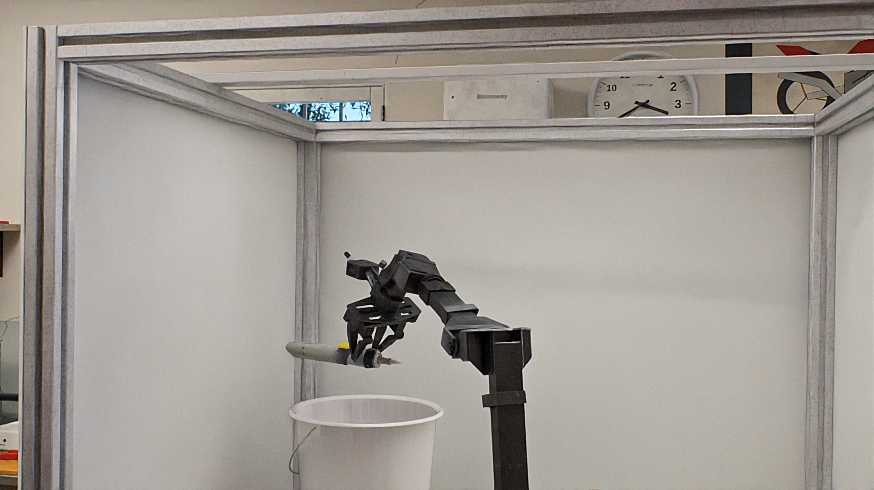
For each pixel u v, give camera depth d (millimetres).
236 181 1547
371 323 1469
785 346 1651
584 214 1733
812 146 1626
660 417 1702
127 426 1223
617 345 1719
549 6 877
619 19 870
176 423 1355
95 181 1142
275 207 1717
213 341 1471
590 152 1730
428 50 930
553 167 1746
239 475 1577
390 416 1673
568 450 1741
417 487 1485
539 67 1255
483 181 1777
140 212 1247
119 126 1193
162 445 1315
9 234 2858
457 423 1790
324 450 1446
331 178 1848
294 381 1826
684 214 1691
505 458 1105
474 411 1783
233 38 962
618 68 1231
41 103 1013
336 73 1322
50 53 1002
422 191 1805
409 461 1464
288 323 1792
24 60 1009
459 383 1789
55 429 1008
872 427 1336
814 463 1603
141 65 1172
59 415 1015
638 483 1712
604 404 1725
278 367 1744
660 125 1670
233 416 1550
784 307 1651
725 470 1676
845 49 2289
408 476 1465
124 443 1216
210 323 1460
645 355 1708
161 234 1303
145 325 1264
